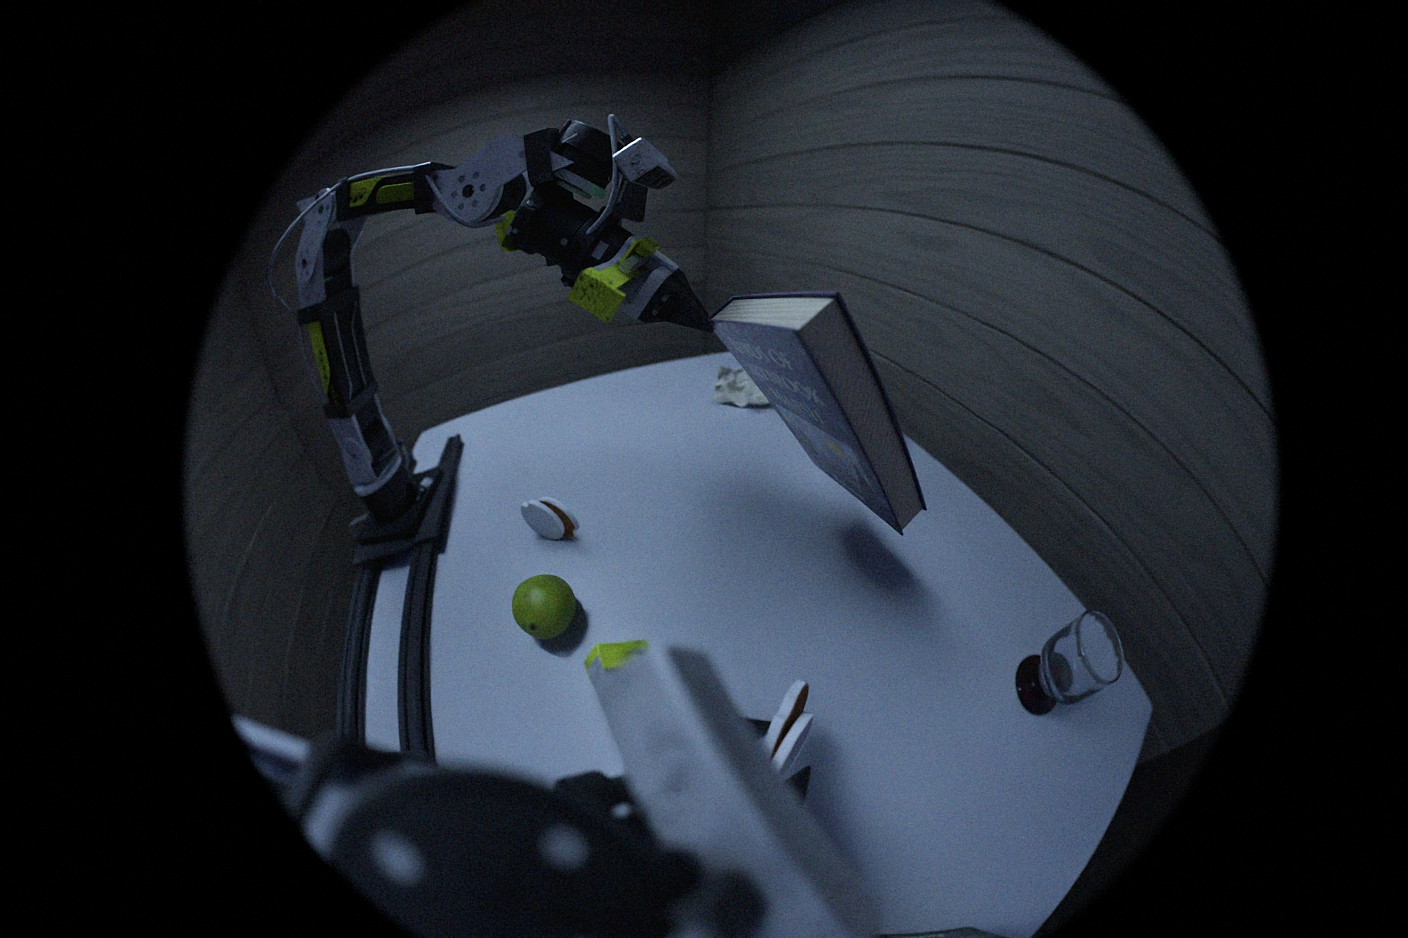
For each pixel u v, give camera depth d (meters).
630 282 0.209
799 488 0.488
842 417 0.188
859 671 0.291
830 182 0.592
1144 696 0.165
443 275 0.795
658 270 0.218
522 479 0.481
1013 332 0.402
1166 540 0.205
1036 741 0.195
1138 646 0.240
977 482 0.568
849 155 0.503
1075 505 0.374
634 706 0.062
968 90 0.196
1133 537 0.268
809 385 0.193
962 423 0.566
